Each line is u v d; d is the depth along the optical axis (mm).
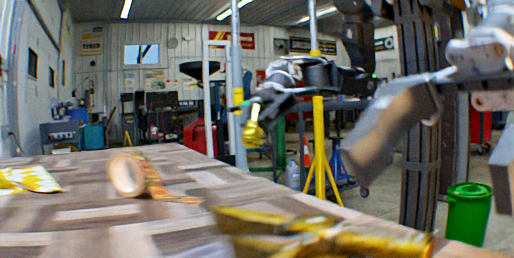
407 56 549
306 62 673
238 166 1692
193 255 193
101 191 400
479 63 156
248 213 164
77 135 2575
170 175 512
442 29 2371
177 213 323
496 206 87
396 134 184
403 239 115
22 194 343
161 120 6162
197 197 383
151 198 377
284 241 250
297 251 125
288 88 583
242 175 503
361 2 628
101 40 7816
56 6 3831
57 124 2451
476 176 2954
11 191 345
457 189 1514
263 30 10735
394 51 10384
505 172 77
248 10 8720
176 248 235
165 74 9004
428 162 535
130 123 7632
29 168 535
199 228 281
